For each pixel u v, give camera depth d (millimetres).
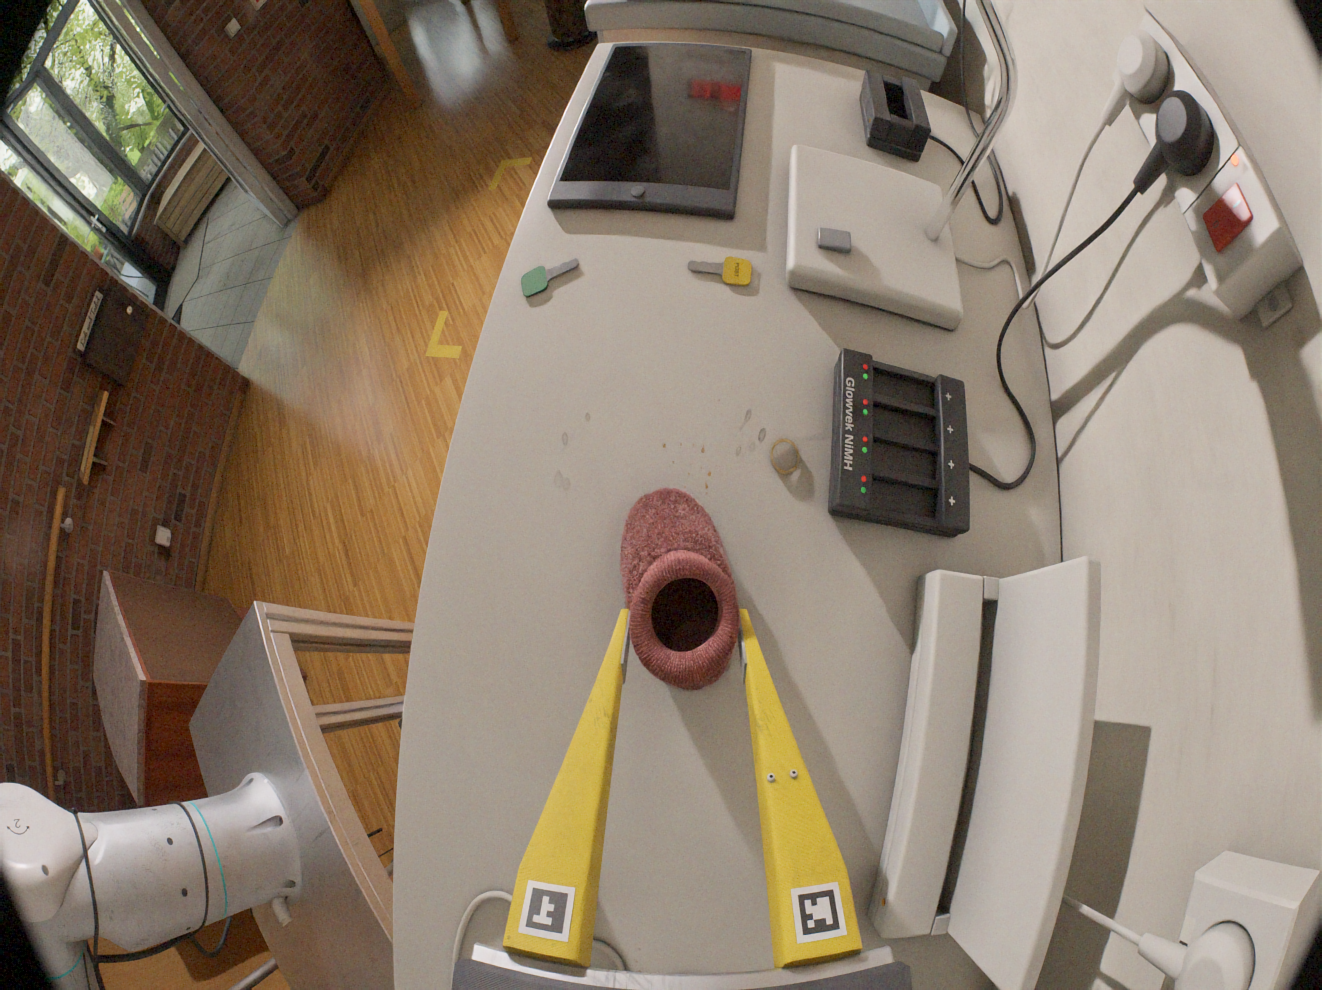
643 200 332
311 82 1352
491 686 266
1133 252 170
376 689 1146
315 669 1170
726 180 331
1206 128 64
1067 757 135
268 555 1280
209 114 942
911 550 266
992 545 261
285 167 1452
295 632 459
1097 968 103
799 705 251
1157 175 109
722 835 237
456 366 1366
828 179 311
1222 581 100
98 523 677
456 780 252
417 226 1554
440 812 247
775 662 258
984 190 332
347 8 1350
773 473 284
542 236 343
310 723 403
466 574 284
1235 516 94
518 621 274
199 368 1177
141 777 429
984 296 304
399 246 1539
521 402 308
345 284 1534
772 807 119
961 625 224
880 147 342
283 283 1617
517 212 1503
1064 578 165
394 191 1640
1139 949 65
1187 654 118
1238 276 71
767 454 287
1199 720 98
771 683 164
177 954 420
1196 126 68
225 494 1371
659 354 308
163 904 125
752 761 246
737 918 222
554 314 323
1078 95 193
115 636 501
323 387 1418
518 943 83
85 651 563
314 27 1209
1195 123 68
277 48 1052
